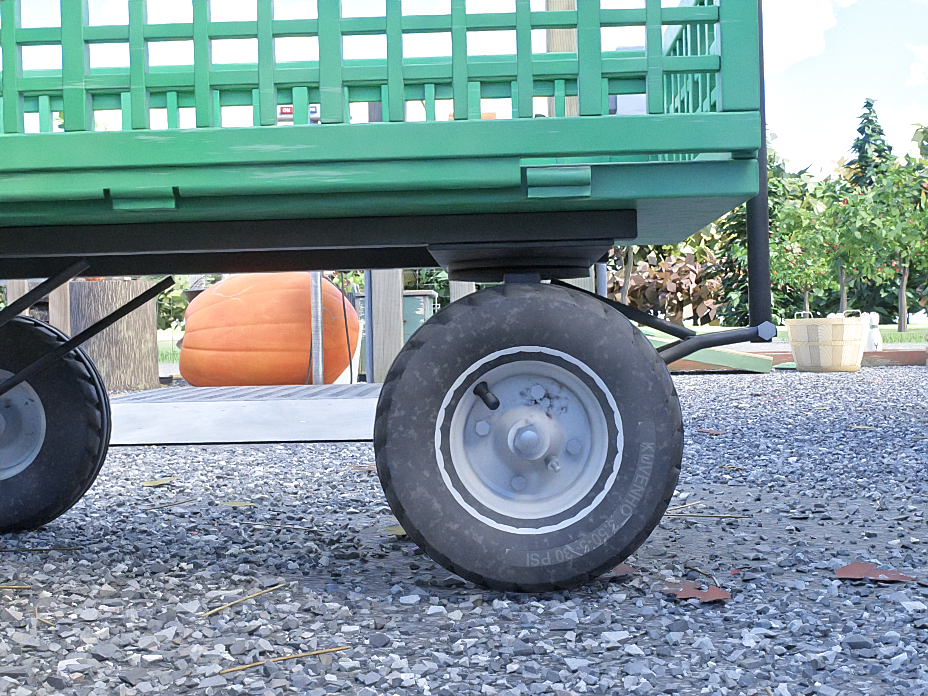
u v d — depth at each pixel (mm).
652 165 1145
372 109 4366
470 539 1151
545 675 912
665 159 1637
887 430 2904
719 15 1121
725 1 1118
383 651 989
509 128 1123
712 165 1143
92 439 1617
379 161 1130
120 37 1134
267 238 1234
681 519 1626
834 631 1034
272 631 1069
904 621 1064
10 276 1584
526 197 1147
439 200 1149
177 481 2177
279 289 4612
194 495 2010
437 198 1149
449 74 1127
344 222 1232
